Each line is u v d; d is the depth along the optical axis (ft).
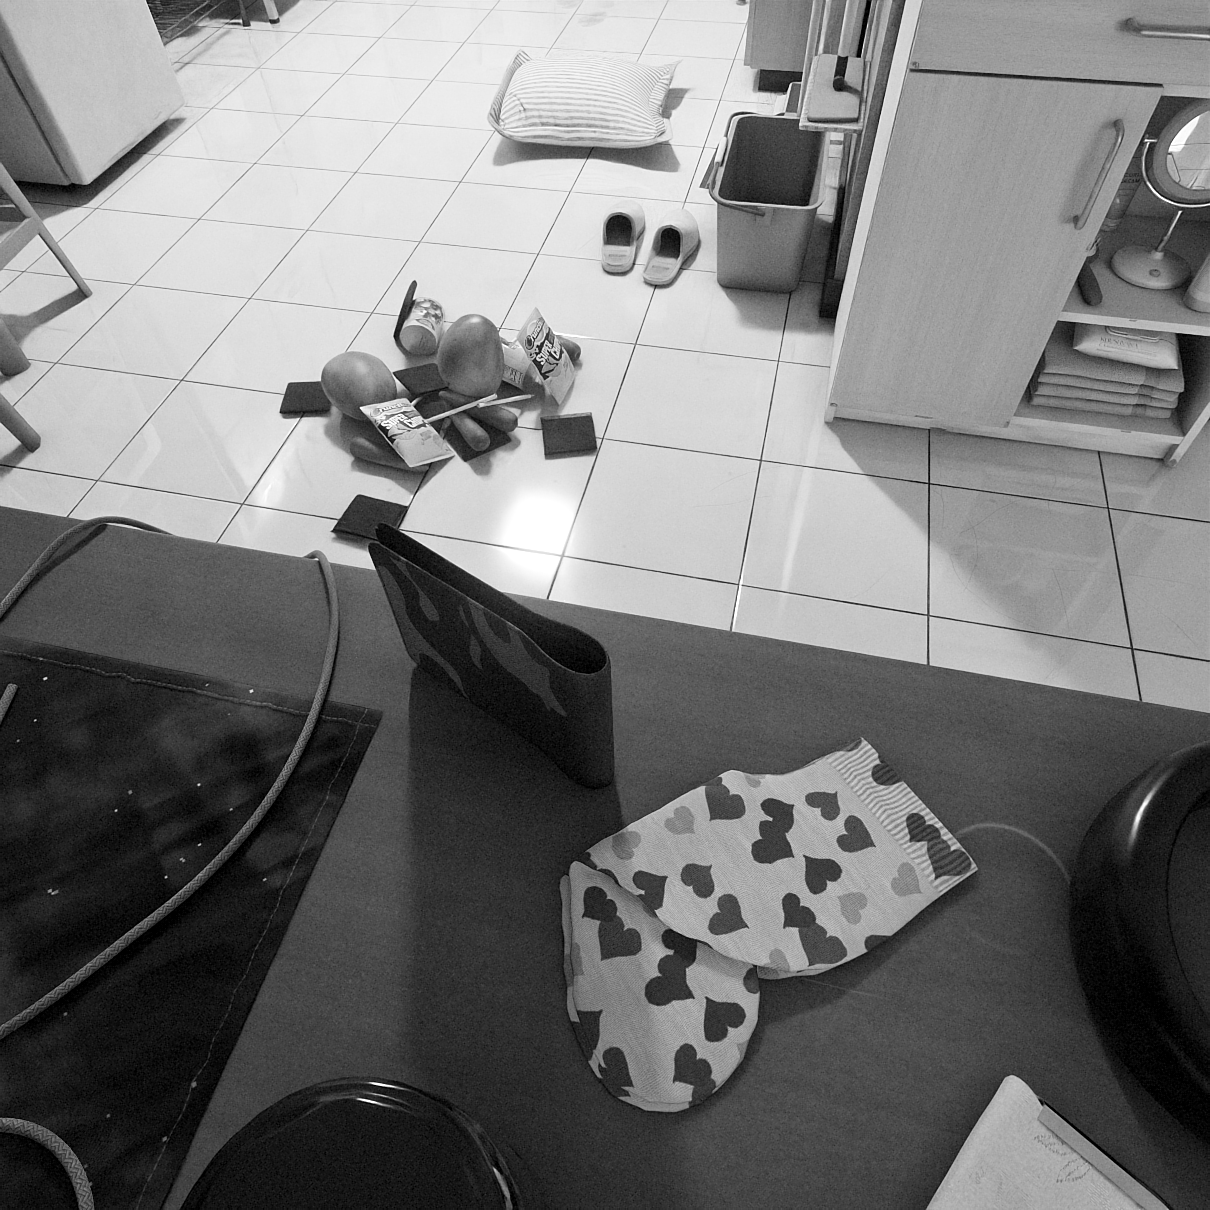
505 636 1.045
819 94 5.398
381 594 1.445
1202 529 4.641
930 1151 0.940
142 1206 0.927
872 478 4.952
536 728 1.202
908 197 4.021
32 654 1.386
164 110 7.803
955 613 4.345
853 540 4.665
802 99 6.679
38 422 5.476
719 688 1.312
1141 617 4.296
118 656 1.382
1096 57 3.425
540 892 1.128
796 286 6.115
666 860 1.116
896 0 4.429
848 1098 0.973
